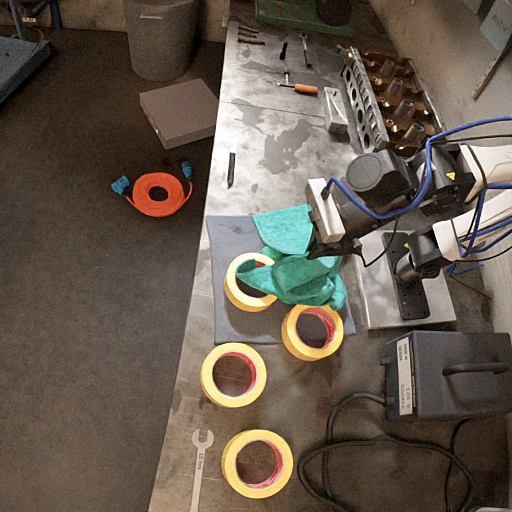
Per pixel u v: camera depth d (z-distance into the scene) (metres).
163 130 2.056
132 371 1.302
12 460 1.057
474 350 0.439
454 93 0.854
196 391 0.543
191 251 1.652
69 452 1.090
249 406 0.520
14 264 1.616
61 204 1.841
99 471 1.046
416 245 0.555
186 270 1.590
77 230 1.738
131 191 1.888
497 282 0.581
